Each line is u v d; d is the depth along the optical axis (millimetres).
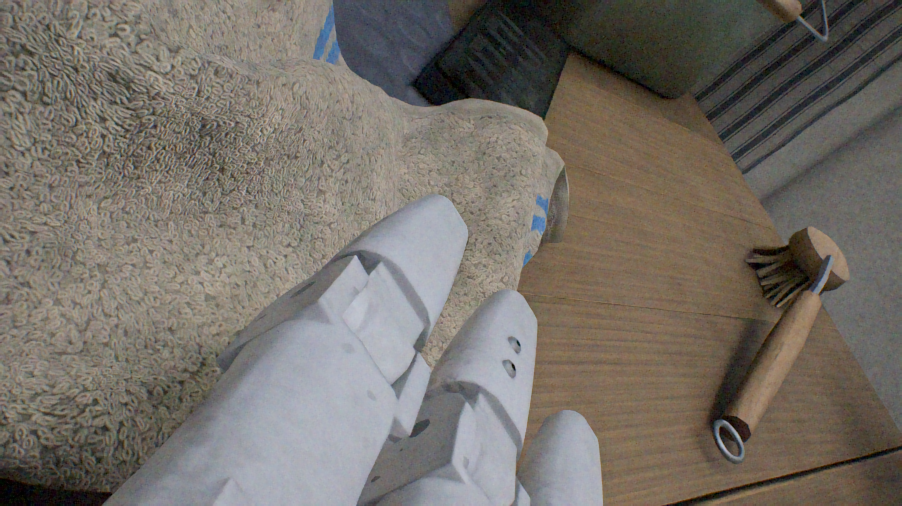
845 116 1179
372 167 156
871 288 1209
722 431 307
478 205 206
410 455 68
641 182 421
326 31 213
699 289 385
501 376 84
